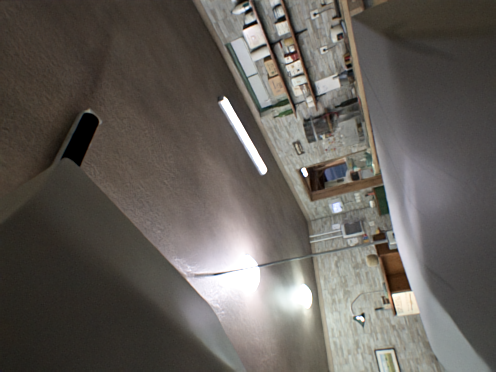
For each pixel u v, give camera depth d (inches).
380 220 245.49
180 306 2.60
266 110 192.37
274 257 156.58
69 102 60.37
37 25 58.09
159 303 2.18
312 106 178.85
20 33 54.26
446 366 2.64
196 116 113.67
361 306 215.69
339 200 246.46
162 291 2.41
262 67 167.09
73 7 68.40
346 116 172.44
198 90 121.84
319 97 178.25
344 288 227.15
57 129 56.16
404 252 2.81
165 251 75.98
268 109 191.94
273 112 188.43
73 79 62.88
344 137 179.20
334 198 248.71
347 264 236.30
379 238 82.70
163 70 99.40
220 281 97.81
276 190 197.41
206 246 95.39
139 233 2.89
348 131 175.95
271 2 137.83
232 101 159.83
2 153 46.07
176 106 101.20
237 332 99.41
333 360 204.08
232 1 137.02
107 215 2.37
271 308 133.60
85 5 72.33
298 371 144.85
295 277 184.60
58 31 62.52
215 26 151.68
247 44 158.01
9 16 53.13
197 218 94.76
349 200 250.22
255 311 116.98
